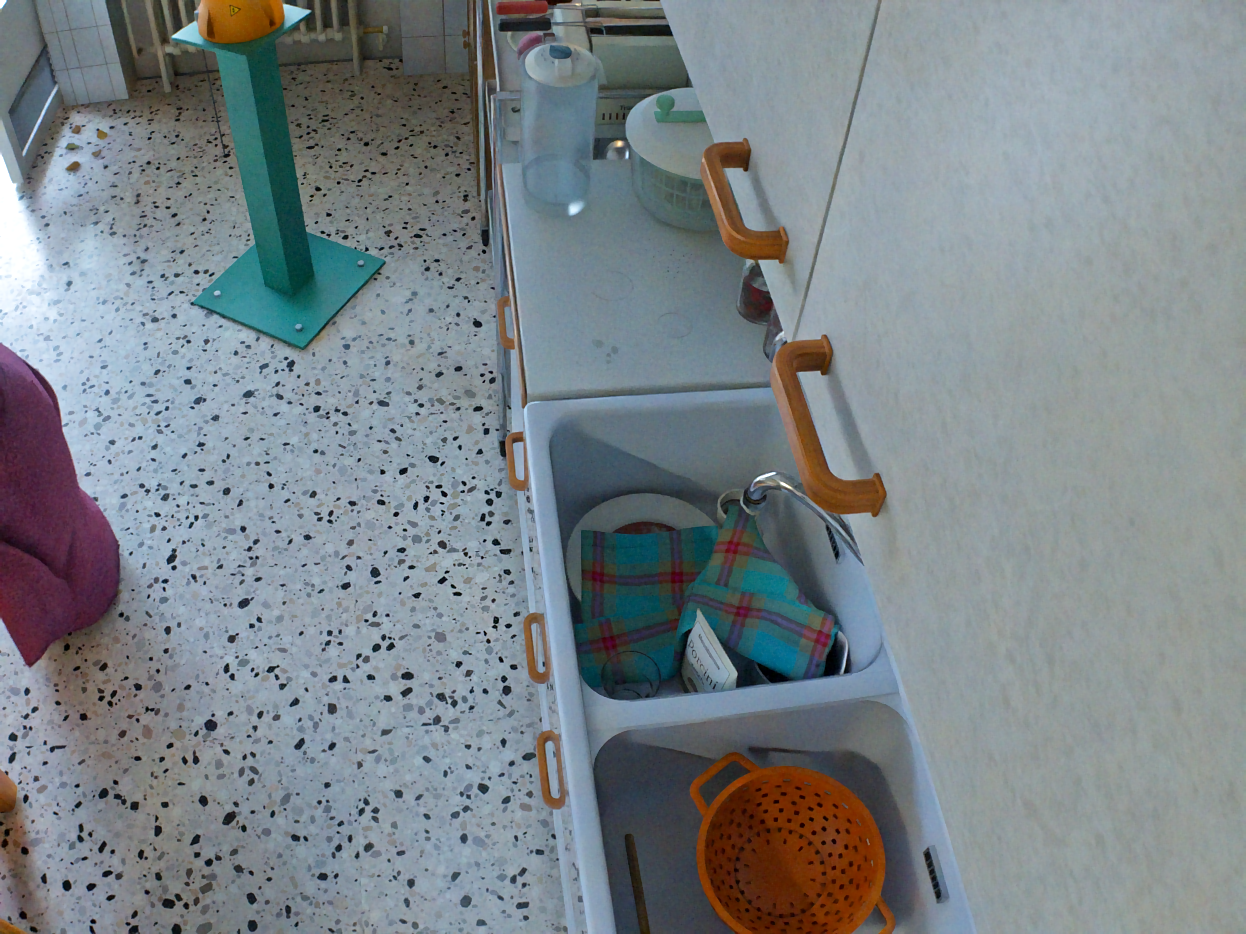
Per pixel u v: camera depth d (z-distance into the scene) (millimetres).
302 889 1701
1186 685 272
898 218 455
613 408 1345
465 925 1689
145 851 1708
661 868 1153
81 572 1892
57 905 1617
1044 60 321
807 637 1266
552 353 1400
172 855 1710
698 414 1372
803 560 1402
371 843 1770
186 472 2268
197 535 2162
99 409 2367
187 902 1658
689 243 1574
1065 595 338
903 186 446
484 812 1828
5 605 1674
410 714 1941
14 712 1847
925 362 441
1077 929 328
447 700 1967
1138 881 293
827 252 551
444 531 2222
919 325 444
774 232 619
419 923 1684
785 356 550
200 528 2174
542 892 1739
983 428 392
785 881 1094
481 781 1866
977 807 409
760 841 1118
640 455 1412
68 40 3038
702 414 1373
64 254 2726
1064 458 335
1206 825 261
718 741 1124
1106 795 313
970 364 399
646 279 1512
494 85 2461
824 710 1112
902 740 1108
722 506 1465
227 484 2256
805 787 1121
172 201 2901
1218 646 257
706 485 1479
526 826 1817
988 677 398
